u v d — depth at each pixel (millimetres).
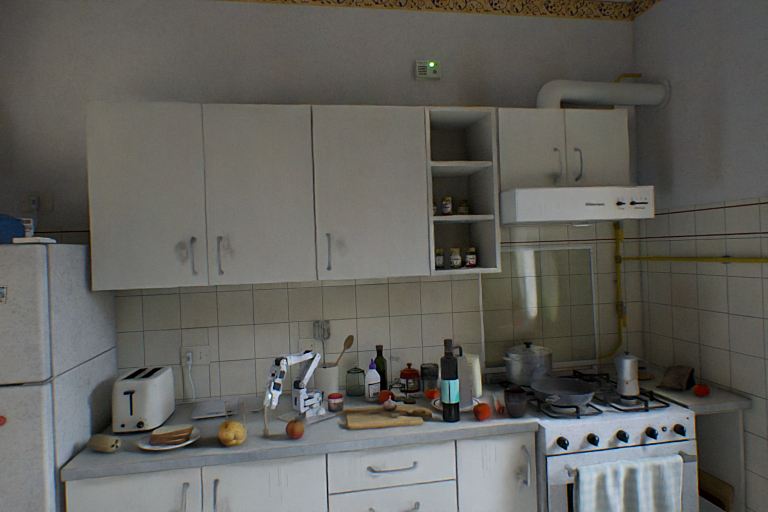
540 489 1761
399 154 1943
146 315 2090
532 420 1752
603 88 2223
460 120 2137
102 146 1757
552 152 2056
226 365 2145
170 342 2106
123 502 1531
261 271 1850
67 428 1585
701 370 2137
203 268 1814
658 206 2365
